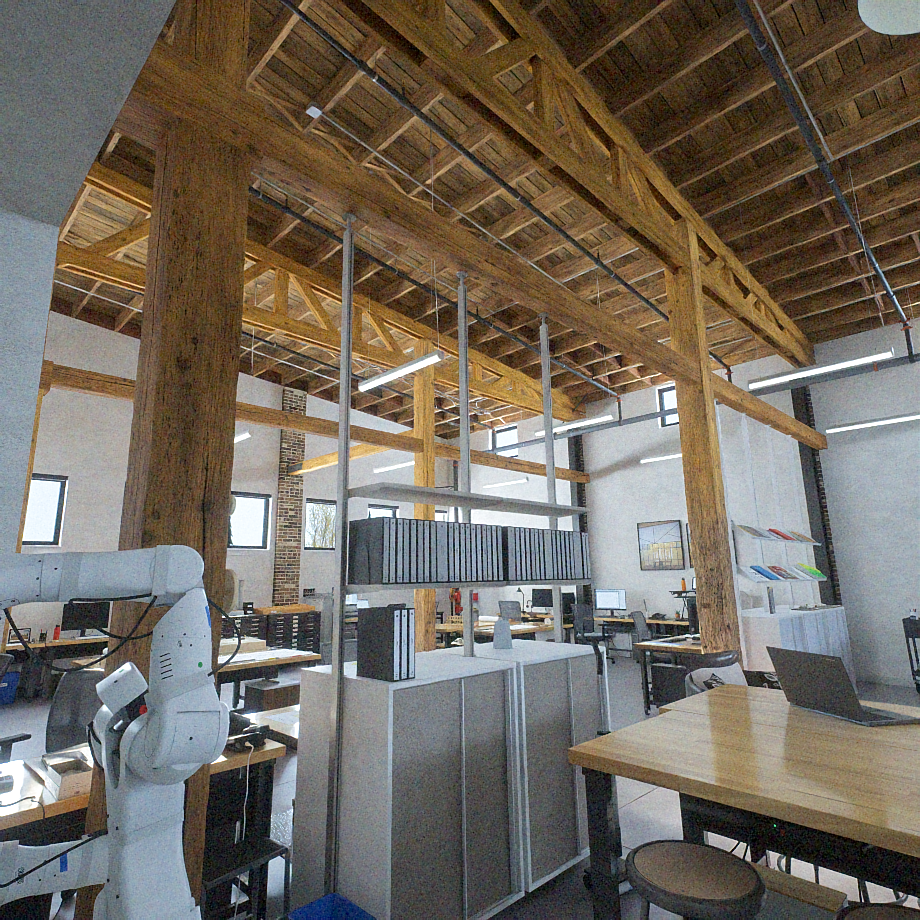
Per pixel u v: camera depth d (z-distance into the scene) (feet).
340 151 20.176
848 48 16.044
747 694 8.960
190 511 6.860
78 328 31.571
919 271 24.940
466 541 9.487
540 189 21.559
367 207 9.813
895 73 15.891
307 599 38.060
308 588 38.723
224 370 7.429
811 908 6.869
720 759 5.858
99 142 4.130
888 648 26.944
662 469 35.797
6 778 7.788
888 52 16.082
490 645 11.947
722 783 5.197
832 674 7.337
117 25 3.286
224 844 8.940
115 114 3.889
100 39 3.369
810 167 19.046
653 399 36.852
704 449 18.799
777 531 22.903
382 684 7.823
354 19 10.967
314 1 15.345
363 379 35.951
